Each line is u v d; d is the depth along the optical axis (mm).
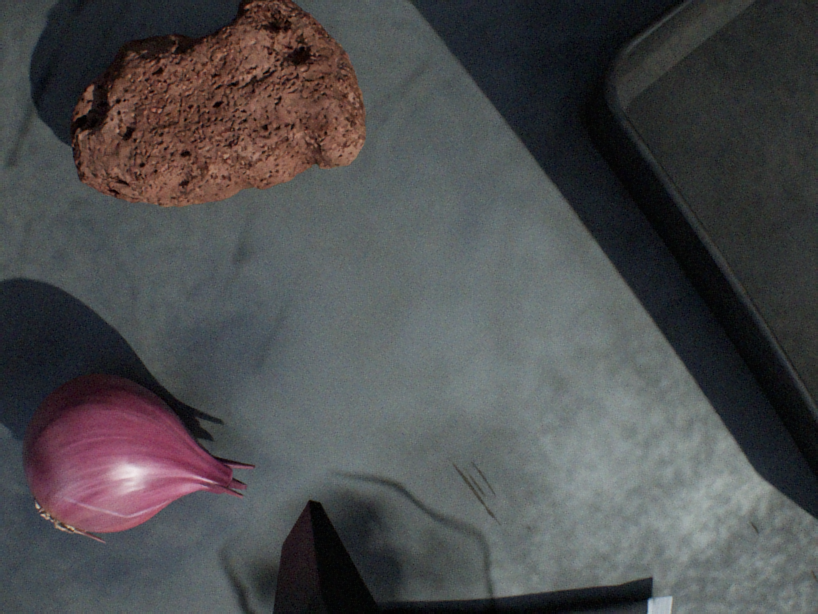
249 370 220
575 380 227
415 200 219
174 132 177
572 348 226
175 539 224
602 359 227
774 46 217
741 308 182
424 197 219
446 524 229
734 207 221
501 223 221
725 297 191
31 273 213
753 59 217
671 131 218
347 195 217
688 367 229
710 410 231
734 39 216
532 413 227
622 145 183
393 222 219
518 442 228
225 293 218
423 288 221
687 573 237
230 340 219
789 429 225
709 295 209
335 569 81
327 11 212
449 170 219
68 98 209
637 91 216
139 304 216
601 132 195
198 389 220
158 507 196
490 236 221
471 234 221
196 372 219
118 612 225
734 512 236
